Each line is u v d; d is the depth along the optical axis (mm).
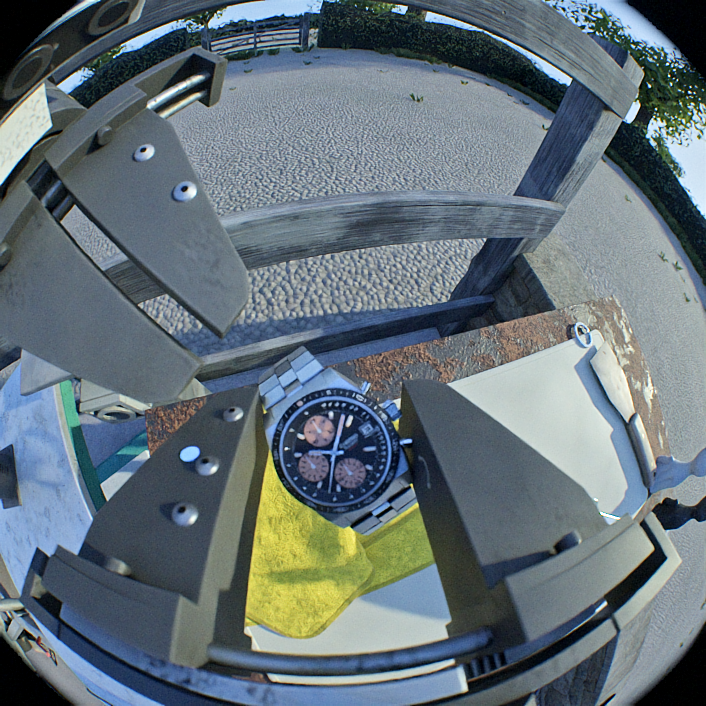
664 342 1300
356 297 1093
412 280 1154
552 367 234
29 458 168
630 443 208
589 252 1493
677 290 1779
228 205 1266
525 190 471
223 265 60
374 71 3101
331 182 1392
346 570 148
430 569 160
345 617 141
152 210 51
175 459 60
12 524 111
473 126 2176
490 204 384
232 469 60
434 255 1228
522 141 2292
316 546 155
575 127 271
